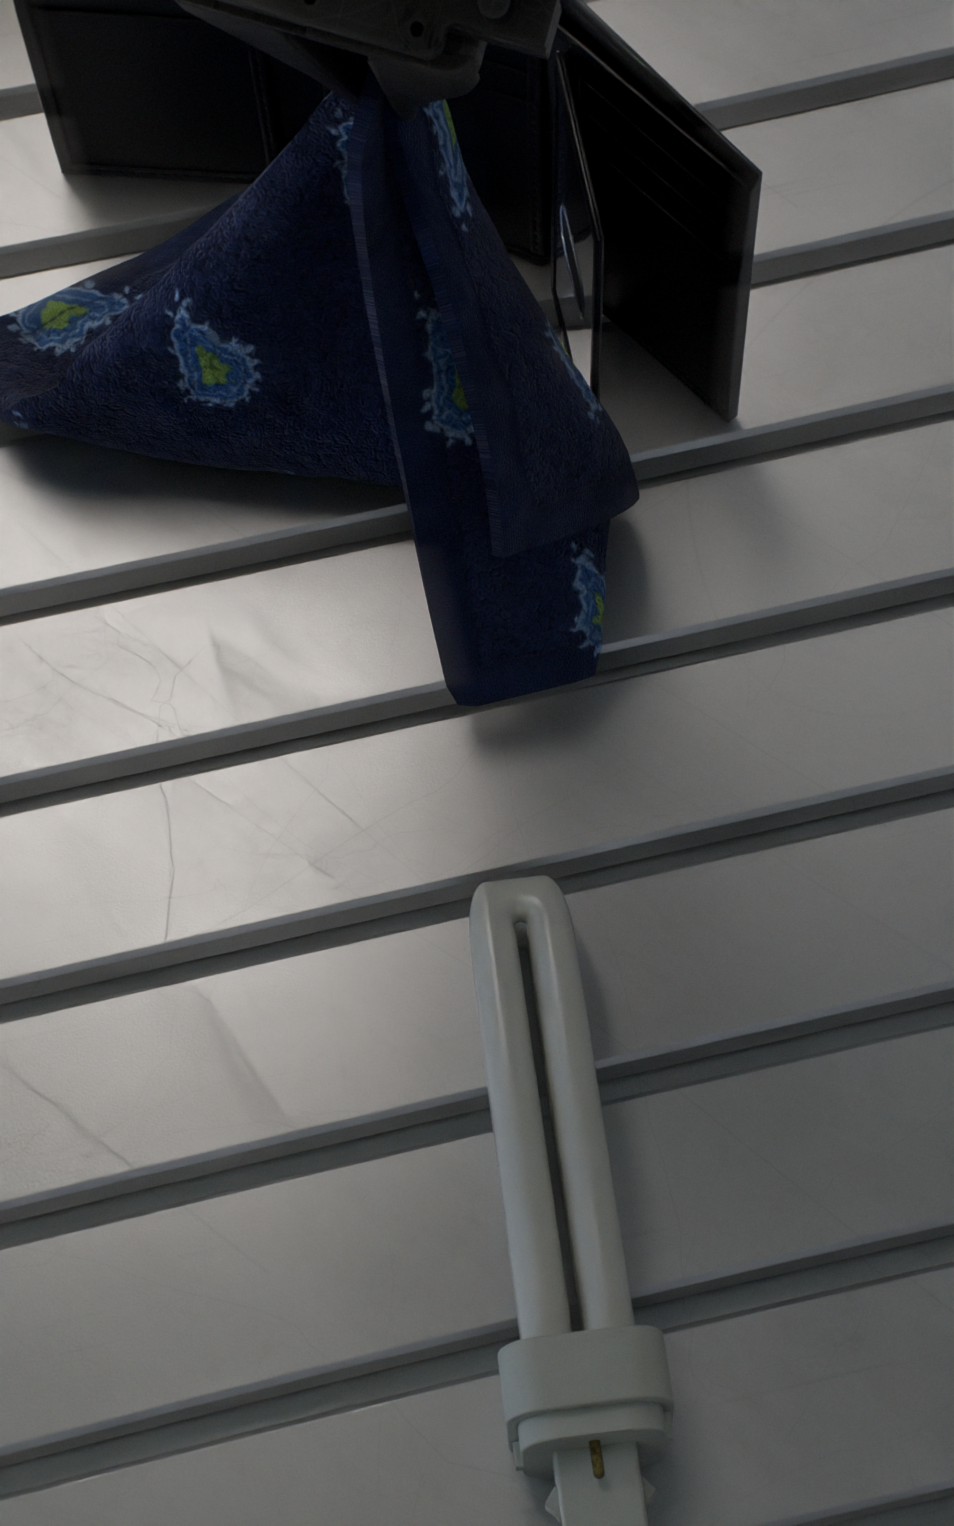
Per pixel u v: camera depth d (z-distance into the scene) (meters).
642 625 0.622
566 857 0.596
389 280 0.560
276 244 0.586
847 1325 0.543
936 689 0.611
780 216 0.677
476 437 0.567
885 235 0.676
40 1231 0.571
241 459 0.630
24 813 0.605
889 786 0.602
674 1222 0.554
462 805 0.602
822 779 0.601
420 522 0.583
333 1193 0.560
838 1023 0.582
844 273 0.668
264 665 0.621
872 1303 0.545
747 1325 0.543
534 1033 0.575
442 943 0.586
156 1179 0.569
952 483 0.638
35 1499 0.533
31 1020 0.581
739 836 0.607
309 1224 0.557
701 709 0.611
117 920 0.591
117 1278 0.553
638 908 0.588
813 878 0.590
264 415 0.614
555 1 0.450
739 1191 0.557
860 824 0.609
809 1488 0.528
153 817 0.603
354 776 0.606
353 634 0.624
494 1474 0.531
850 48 0.701
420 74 0.474
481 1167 0.561
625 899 0.589
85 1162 0.565
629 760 0.606
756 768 0.603
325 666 0.620
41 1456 0.548
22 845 0.601
